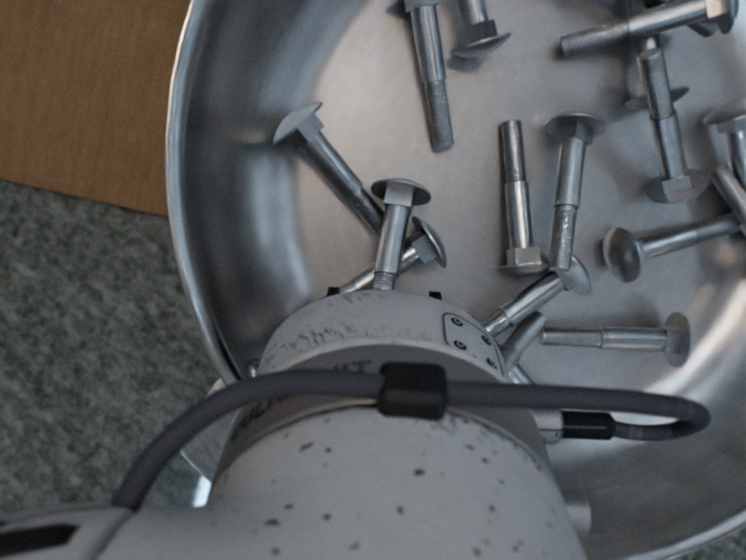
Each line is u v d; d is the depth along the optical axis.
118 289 0.256
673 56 0.263
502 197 0.260
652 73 0.227
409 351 0.125
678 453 0.265
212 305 0.199
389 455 0.097
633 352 0.279
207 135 0.210
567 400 0.108
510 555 0.084
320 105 0.224
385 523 0.085
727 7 0.226
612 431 0.162
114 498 0.097
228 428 0.198
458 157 0.255
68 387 0.259
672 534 0.232
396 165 0.252
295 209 0.248
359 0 0.240
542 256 0.267
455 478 0.094
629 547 0.230
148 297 0.258
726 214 0.276
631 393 0.112
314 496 0.092
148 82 0.243
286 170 0.245
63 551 0.080
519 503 0.095
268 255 0.242
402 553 0.081
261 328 0.232
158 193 0.249
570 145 0.242
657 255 0.259
